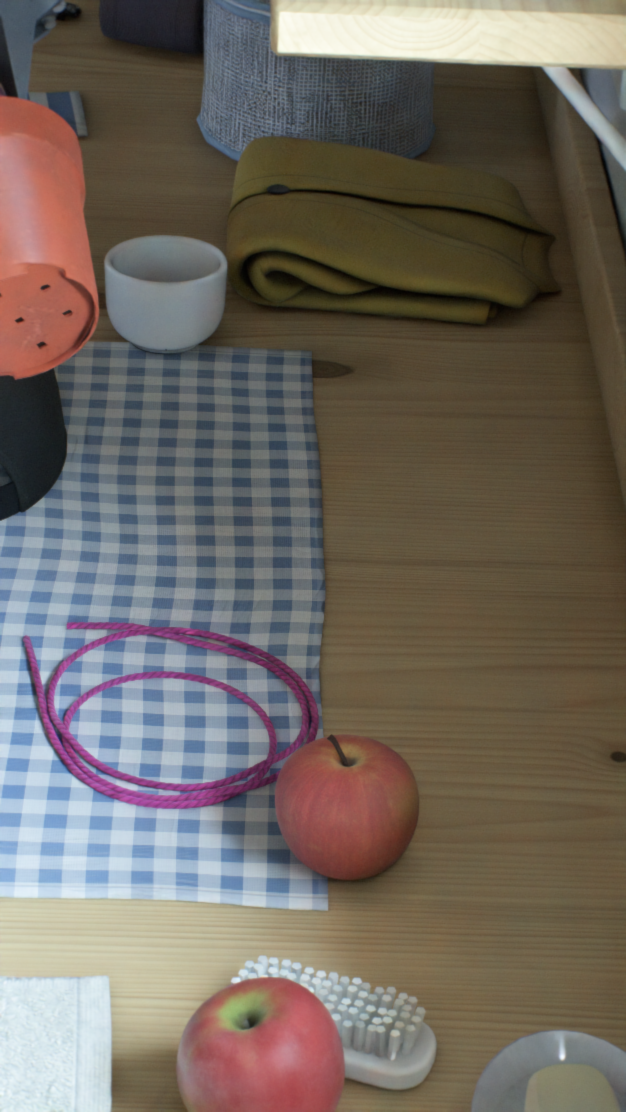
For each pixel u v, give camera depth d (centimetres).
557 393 171.1
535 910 128.6
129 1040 119.8
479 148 202.2
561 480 162.1
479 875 130.6
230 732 139.2
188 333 170.7
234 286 178.0
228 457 162.4
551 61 107.6
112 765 136.4
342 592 150.8
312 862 127.7
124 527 155.3
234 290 180.9
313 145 189.3
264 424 165.9
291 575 151.7
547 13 106.9
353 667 144.7
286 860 130.6
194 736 138.8
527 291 179.1
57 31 217.5
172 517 156.4
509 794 136.1
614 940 127.0
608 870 131.4
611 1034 121.6
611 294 169.6
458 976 124.4
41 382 155.9
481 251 181.3
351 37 107.0
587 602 151.1
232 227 181.1
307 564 152.8
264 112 204.9
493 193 189.5
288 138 190.1
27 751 137.0
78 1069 117.4
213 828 132.5
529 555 154.9
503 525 157.5
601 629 148.9
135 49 215.1
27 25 129.9
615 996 123.7
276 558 153.2
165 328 170.1
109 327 175.7
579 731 140.8
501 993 123.6
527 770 137.8
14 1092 116.2
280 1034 111.0
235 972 123.9
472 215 187.2
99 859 130.1
